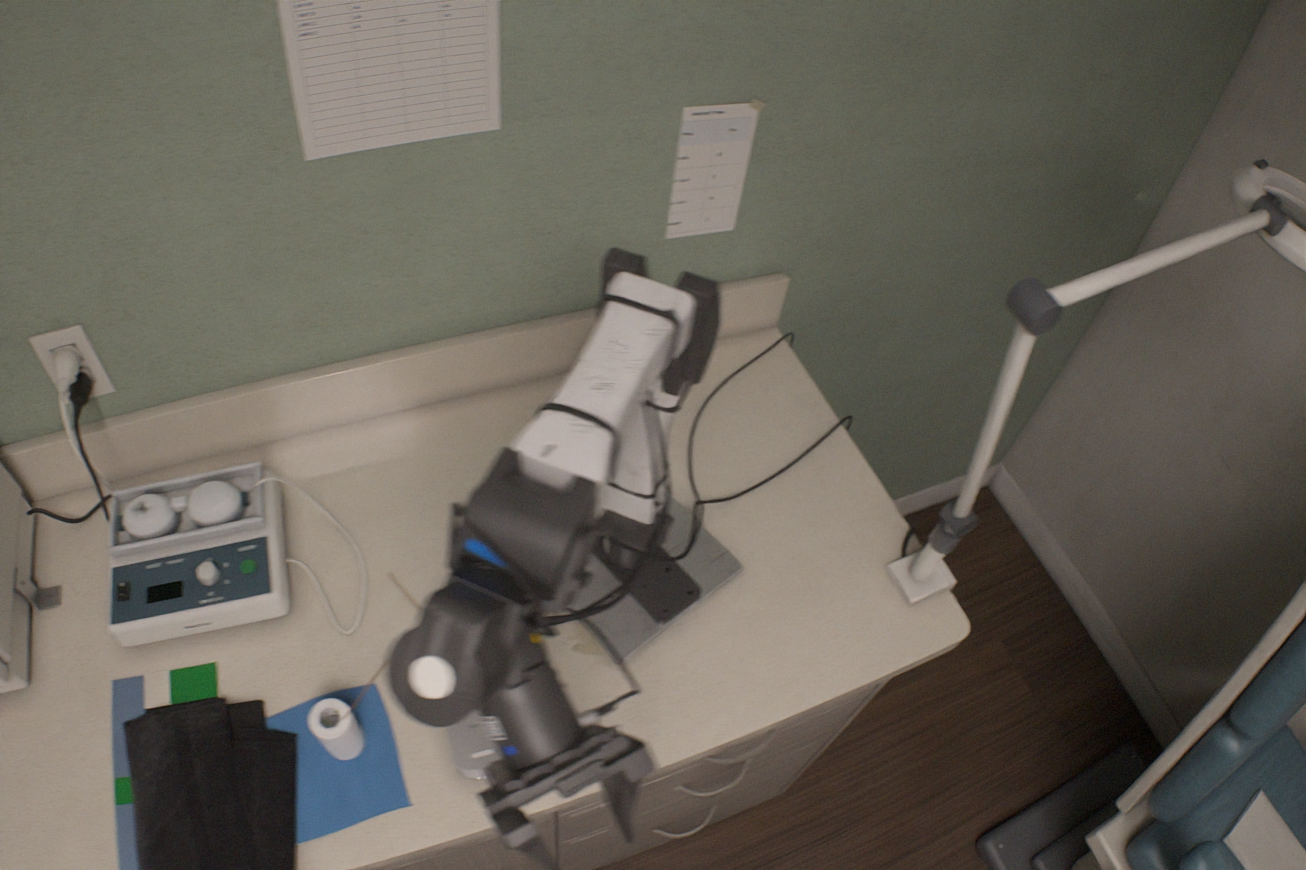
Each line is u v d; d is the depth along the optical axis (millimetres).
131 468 947
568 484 504
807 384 1214
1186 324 1556
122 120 650
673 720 859
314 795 749
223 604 810
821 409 1184
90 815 682
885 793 1691
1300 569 1377
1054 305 574
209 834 673
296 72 699
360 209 850
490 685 418
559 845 1100
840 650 936
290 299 898
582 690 869
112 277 766
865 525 1058
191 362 898
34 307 740
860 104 1022
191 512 840
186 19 612
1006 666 1928
